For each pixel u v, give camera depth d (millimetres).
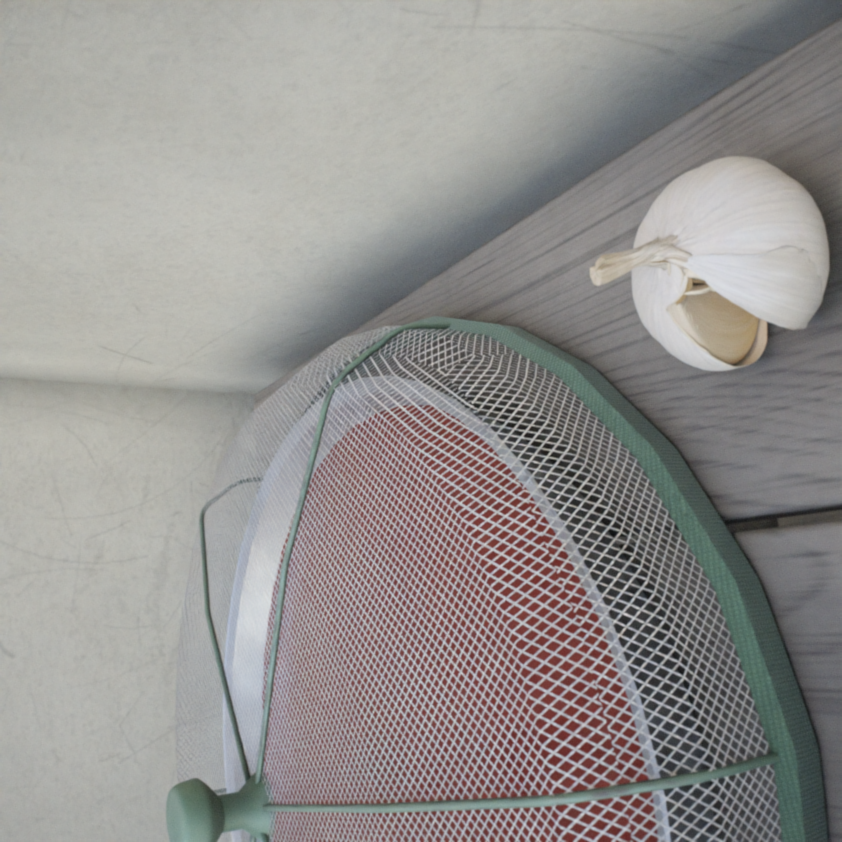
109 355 595
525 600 327
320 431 352
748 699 252
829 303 235
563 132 336
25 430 635
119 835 612
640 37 277
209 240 415
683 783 215
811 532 237
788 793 221
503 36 274
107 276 453
